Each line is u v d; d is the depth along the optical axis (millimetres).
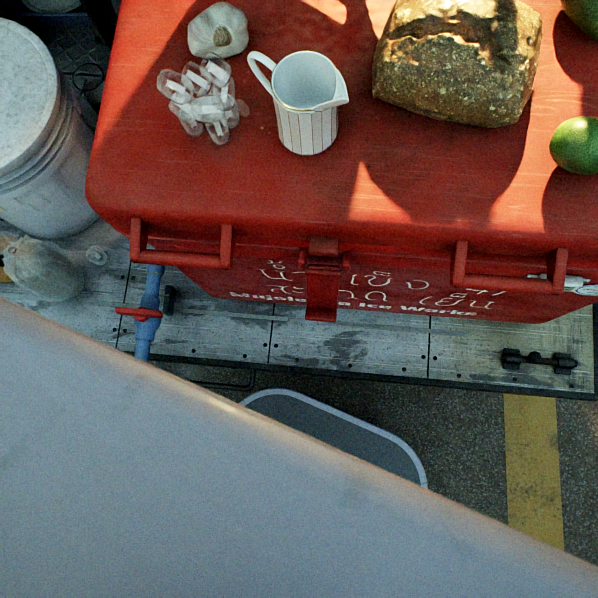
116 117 669
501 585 112
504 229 608
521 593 111
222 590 115
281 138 633
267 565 115
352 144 641
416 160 631
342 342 1154
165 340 1180
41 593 117
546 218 605
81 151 1084
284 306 1180
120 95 676
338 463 120
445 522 115
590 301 862
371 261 730
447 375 1125
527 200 611
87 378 127
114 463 122
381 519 116
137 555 117
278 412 1229
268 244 705
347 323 1162
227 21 634
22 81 957
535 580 111
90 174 656
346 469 119
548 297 863
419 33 586
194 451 122
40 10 1358
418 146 635
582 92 637
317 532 116
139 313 1020
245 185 637
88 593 116
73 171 1080
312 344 1158
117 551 118
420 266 730
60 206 1122
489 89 576
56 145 986
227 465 120
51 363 128
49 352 129
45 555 119
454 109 594
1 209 1070
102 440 123
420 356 1137
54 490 122
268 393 1241
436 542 114
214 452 121
